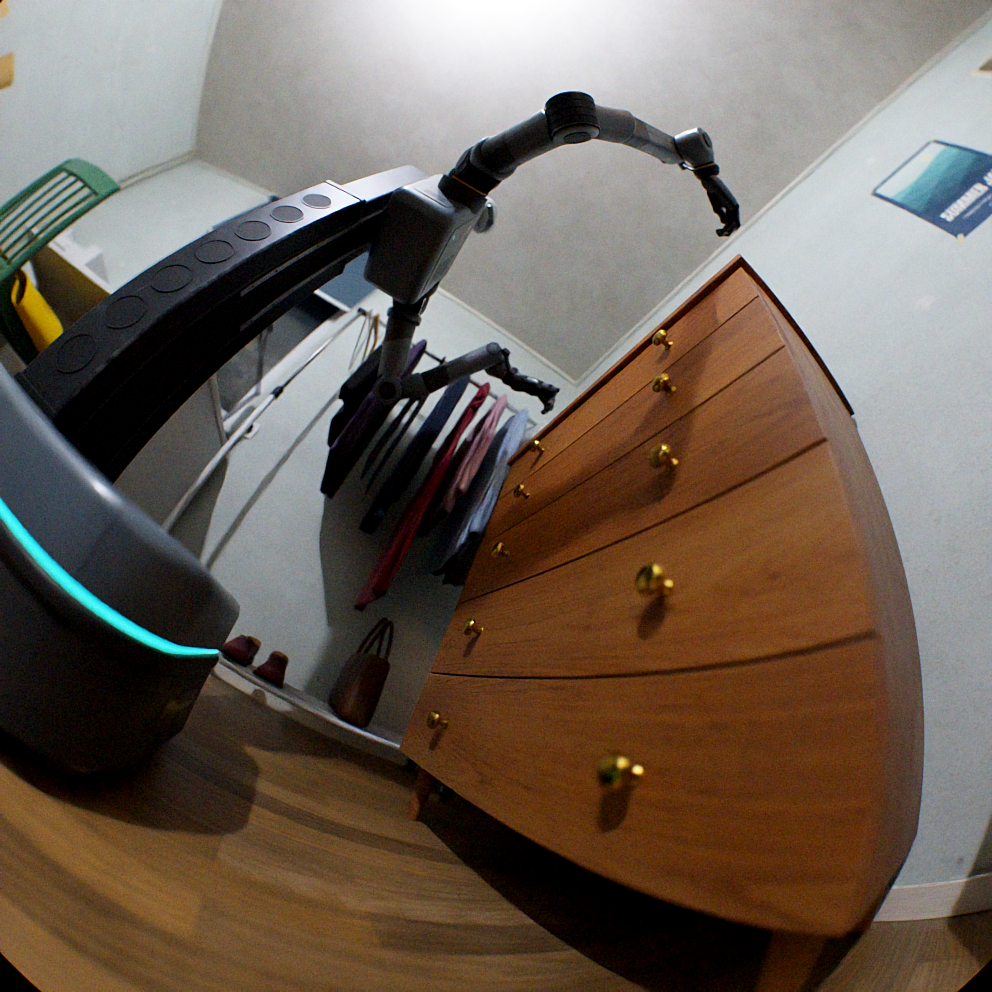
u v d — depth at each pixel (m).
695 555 0.336
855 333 0.692
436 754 0.522
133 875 0.083
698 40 0.845
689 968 0.138
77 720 0.128
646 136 0.549
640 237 1.770
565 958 0.175
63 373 0.251
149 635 0.207
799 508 0.253
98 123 0.816
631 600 0.382
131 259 1.334
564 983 0.133
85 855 0.065
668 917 0.269
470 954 0.167
